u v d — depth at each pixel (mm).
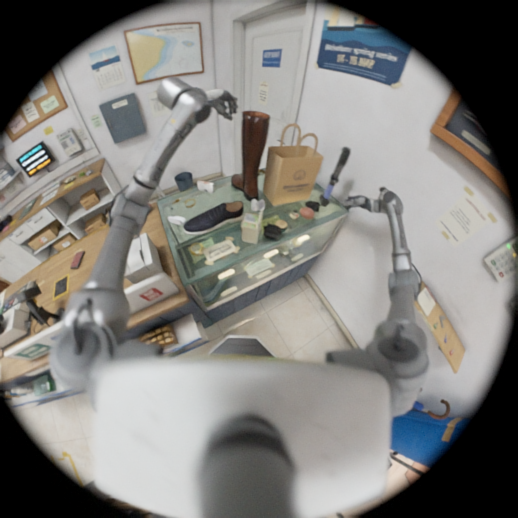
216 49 1006
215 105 288
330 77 526
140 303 547
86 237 775
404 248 419
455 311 453
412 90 287
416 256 607
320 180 999
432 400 576
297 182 762
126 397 107
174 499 61
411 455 403
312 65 546
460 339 429
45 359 420
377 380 117
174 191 2413
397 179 556
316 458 85
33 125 670
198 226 717
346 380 120
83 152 1257
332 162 844
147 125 1466
